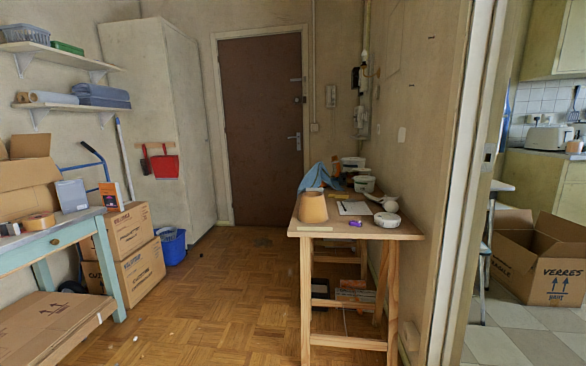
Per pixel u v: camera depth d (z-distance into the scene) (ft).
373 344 3.648
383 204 3.872
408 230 3.086
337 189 5.117
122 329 4.817
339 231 3.141
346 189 5.123
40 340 3.745
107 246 4.667
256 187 9.124
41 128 5.229
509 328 4.466
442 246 2.679
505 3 2.036
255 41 7.883
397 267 3.499
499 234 5.656
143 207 5.858
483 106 2.243
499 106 2.258
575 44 5.867
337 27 7.443
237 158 8.953
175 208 7.544
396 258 3.492
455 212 2.552
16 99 4.799
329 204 4.213
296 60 7.842
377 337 4.397
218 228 9.501
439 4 2.736
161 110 6.828
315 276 6.239
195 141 7.948
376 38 5.710
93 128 6.436
